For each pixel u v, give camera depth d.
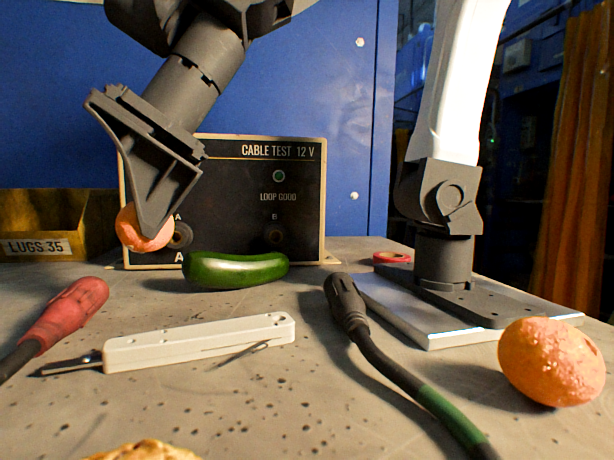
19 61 0.749
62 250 0.534
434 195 0.318
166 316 0.325
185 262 0.373
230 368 0.235
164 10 0.278
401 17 7.576
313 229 0.516
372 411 0.192
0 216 0.537
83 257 0.546
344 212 0.915
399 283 0.393
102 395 0.203
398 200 0.372
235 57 0.304
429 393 0.186
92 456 0.148
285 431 0.175
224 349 0.252
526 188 2.949
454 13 0.315
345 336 0.287
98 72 0.776
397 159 5.764
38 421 0.180
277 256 0.435
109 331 0.291
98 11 0.759
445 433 0.175
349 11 0.841
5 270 0.486
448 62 0.317
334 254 0.630
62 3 0.746
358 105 0.879
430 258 0.348
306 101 0.857
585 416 0.189
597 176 2.529
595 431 0.178
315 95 0.858
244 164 0.487
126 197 0.469
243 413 0.189
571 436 0.174
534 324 0.197
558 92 2.611
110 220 0.641
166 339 0.241
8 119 0.762
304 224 0.513
